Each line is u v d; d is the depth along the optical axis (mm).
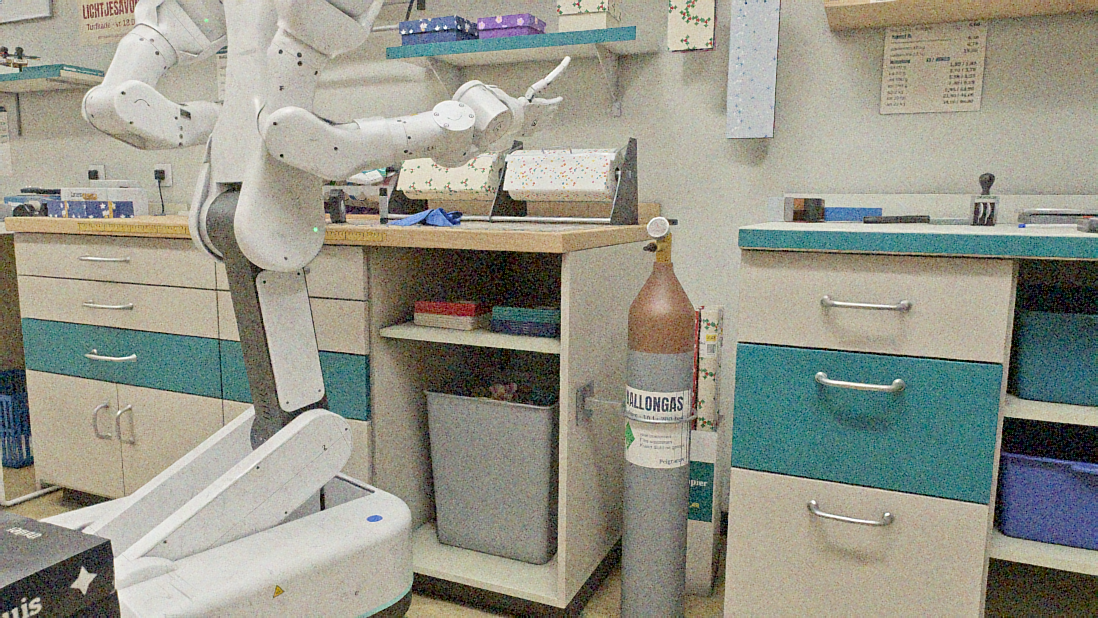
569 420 1584
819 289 1338
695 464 1804
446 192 2166
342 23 1167
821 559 1397
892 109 1873
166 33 1386
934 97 1833
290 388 1384
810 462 1383
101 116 1340
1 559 325
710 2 1924
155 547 1187
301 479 1374
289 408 1386
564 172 1993
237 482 1281
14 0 3109
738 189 2051
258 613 1157
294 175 1288
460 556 1829
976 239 1210
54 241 2128
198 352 1954
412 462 1933
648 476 1545
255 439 1439
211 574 1166
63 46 3050
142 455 2093
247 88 1286
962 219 1652
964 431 1274
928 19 1773
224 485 1270
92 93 1357
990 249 1204
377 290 1747
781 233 1329
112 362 2094
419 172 2174
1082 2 1612
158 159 2916
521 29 2049
